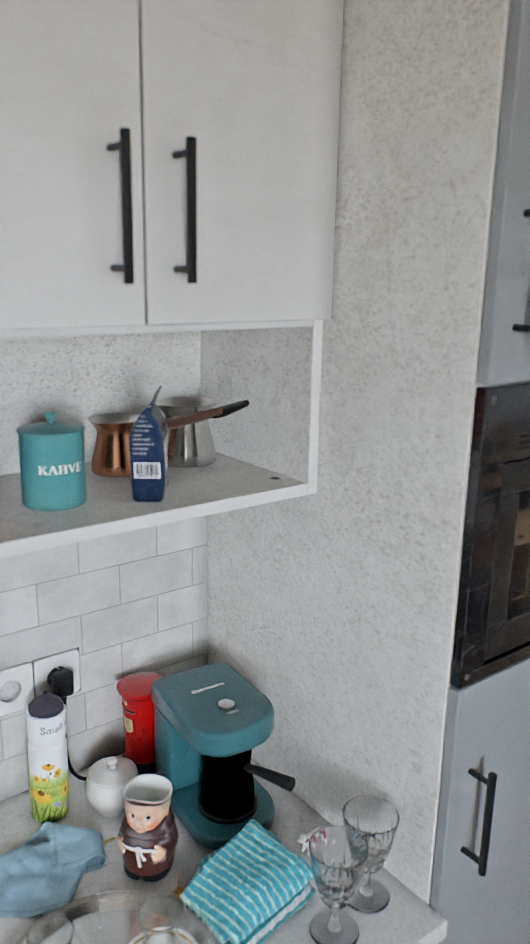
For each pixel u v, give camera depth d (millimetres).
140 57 861
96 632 1363
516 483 1004
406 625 1077
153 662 1452
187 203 889
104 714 1412
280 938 1061
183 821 1254
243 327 1042
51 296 854
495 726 1092
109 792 1259
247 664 1419
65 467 1014
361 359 1073
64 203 840
